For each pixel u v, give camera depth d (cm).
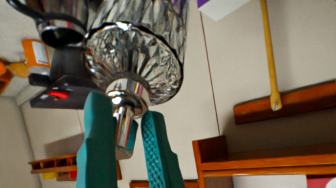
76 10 38.9
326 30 36.0
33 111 116.4
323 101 37.1
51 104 42.4
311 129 40.1
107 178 8.8
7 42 69.8
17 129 124.6
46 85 37.9
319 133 39.5
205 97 52.1
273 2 39.7
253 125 46.5
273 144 44.8
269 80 42.8
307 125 40.4
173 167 11.8
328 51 36.4
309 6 36.7
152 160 12.2
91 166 8.6
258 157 34.3
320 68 37.5
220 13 37.1
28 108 119.8
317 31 36.7
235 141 49.7
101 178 8.6
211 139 43.8
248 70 44.8
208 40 48.7
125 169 77.3
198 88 52.8
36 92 107.4
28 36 68.5
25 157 126.8
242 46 44.6
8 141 120.5
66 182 109.4
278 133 43.8
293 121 41.7
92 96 10.7
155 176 11.7
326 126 38.6
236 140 49.5
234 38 45.2
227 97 48.7
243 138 48.4
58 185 116.3
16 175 122.3
